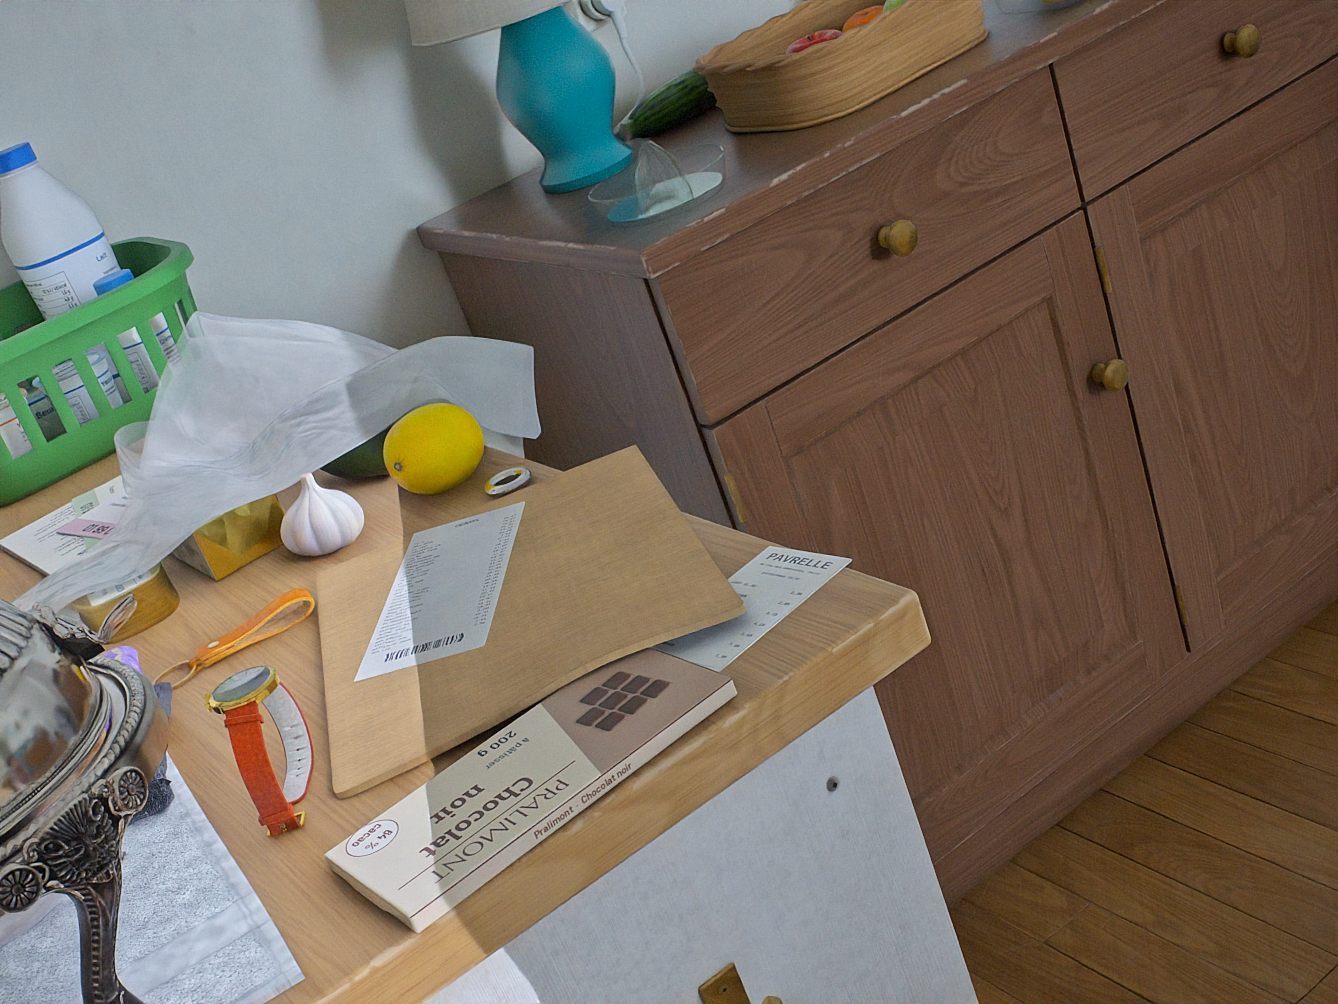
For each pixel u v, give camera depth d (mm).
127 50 1636
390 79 1784
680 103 1798
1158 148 1763
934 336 1649
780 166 1521
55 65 1604
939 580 1720
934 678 1744
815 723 773
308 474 1076
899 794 845
